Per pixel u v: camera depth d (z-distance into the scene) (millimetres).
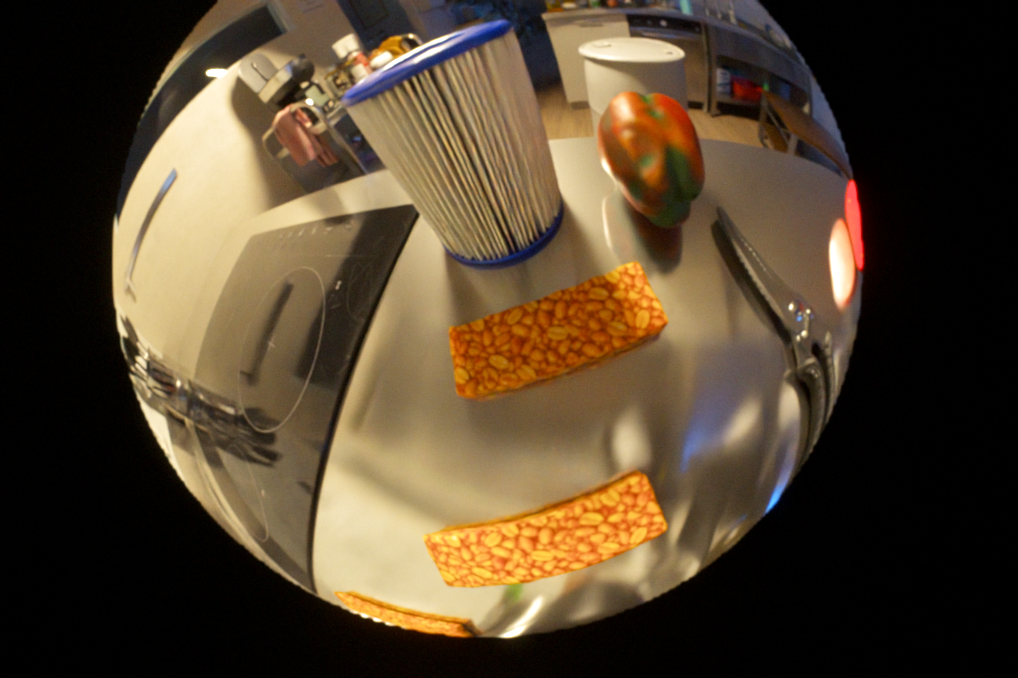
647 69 671
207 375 270
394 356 178
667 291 137
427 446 133
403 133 114
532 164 147
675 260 145
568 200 205
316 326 218
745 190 146
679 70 653
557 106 2044
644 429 102
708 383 99
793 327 75
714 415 87
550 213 180
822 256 80
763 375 82
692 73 1212
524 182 155
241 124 754
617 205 185
